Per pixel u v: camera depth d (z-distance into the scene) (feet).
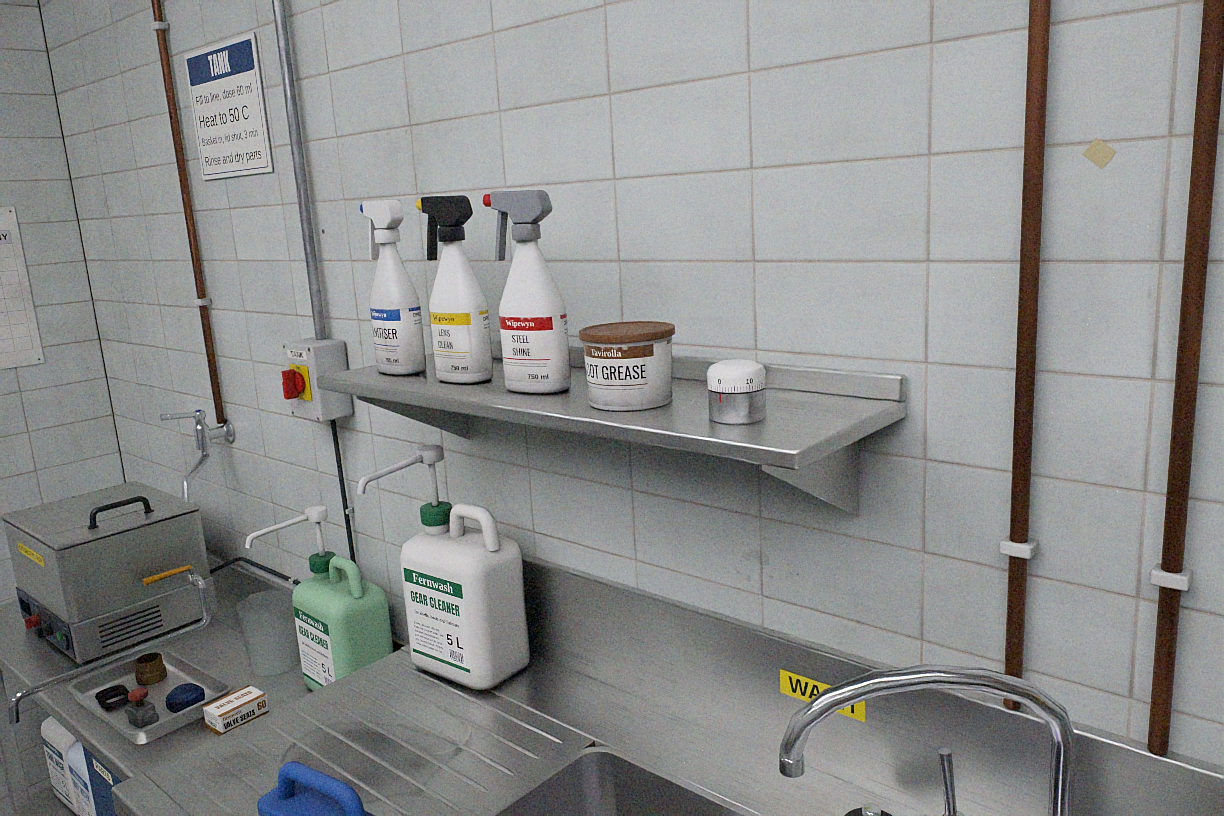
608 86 4.040
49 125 8.144
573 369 4.410
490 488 5.160
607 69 4.024
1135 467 2.937
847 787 3.807
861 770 3.785
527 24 4.284
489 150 4.615
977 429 3.252
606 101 4.059
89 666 6.271
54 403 8.397
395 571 5.998
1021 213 3.009
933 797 3.586
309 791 3.749
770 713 4.046
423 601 4.815
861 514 3.627
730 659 4.137
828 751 3.878
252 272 6.454
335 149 5.492
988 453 3.243
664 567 4.398
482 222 4.758
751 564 4.040
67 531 6.583
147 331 7.860
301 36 5.492
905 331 3.356
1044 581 3.205
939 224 3.194
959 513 3.358
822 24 3.329
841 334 3.529
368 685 4.879
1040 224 2.928
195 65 6.357
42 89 8.076
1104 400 2.958
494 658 4.709
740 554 4.070
